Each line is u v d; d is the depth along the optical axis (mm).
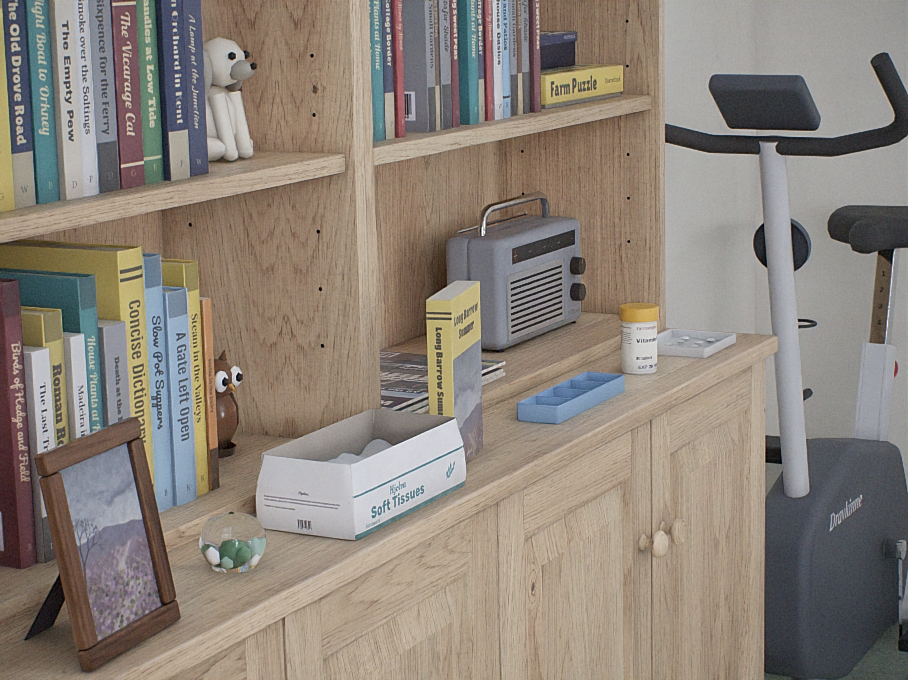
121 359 1938
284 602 1828
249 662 1812
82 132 1870
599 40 2966
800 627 3316
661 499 2639
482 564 2202
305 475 1994
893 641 3967
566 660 2416
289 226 2264
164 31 1964
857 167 4088
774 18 4115
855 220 3677
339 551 1945
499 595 2246
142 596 1716
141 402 1978
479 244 2745
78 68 1859
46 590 1800
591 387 2570
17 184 1800
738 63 4063
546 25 3002
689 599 2756
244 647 1804
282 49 2227
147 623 1707
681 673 2753
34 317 1847
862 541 3540
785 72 4124
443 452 2122
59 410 1871
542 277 2841
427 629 2108
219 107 2143
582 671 2459
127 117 1929
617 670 2554
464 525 2159
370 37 2301
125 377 1946
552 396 2539
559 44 2888
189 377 2044
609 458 2483
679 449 2703
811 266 4171
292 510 2003
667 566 2674
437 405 2200
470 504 2134
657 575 2646
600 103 2810
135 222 2303
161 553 1738
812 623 3324
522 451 2311
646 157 2964
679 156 3825
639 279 3004
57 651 1684
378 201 2774
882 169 4064
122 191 1913
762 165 3153
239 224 2296
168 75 1974
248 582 1857
